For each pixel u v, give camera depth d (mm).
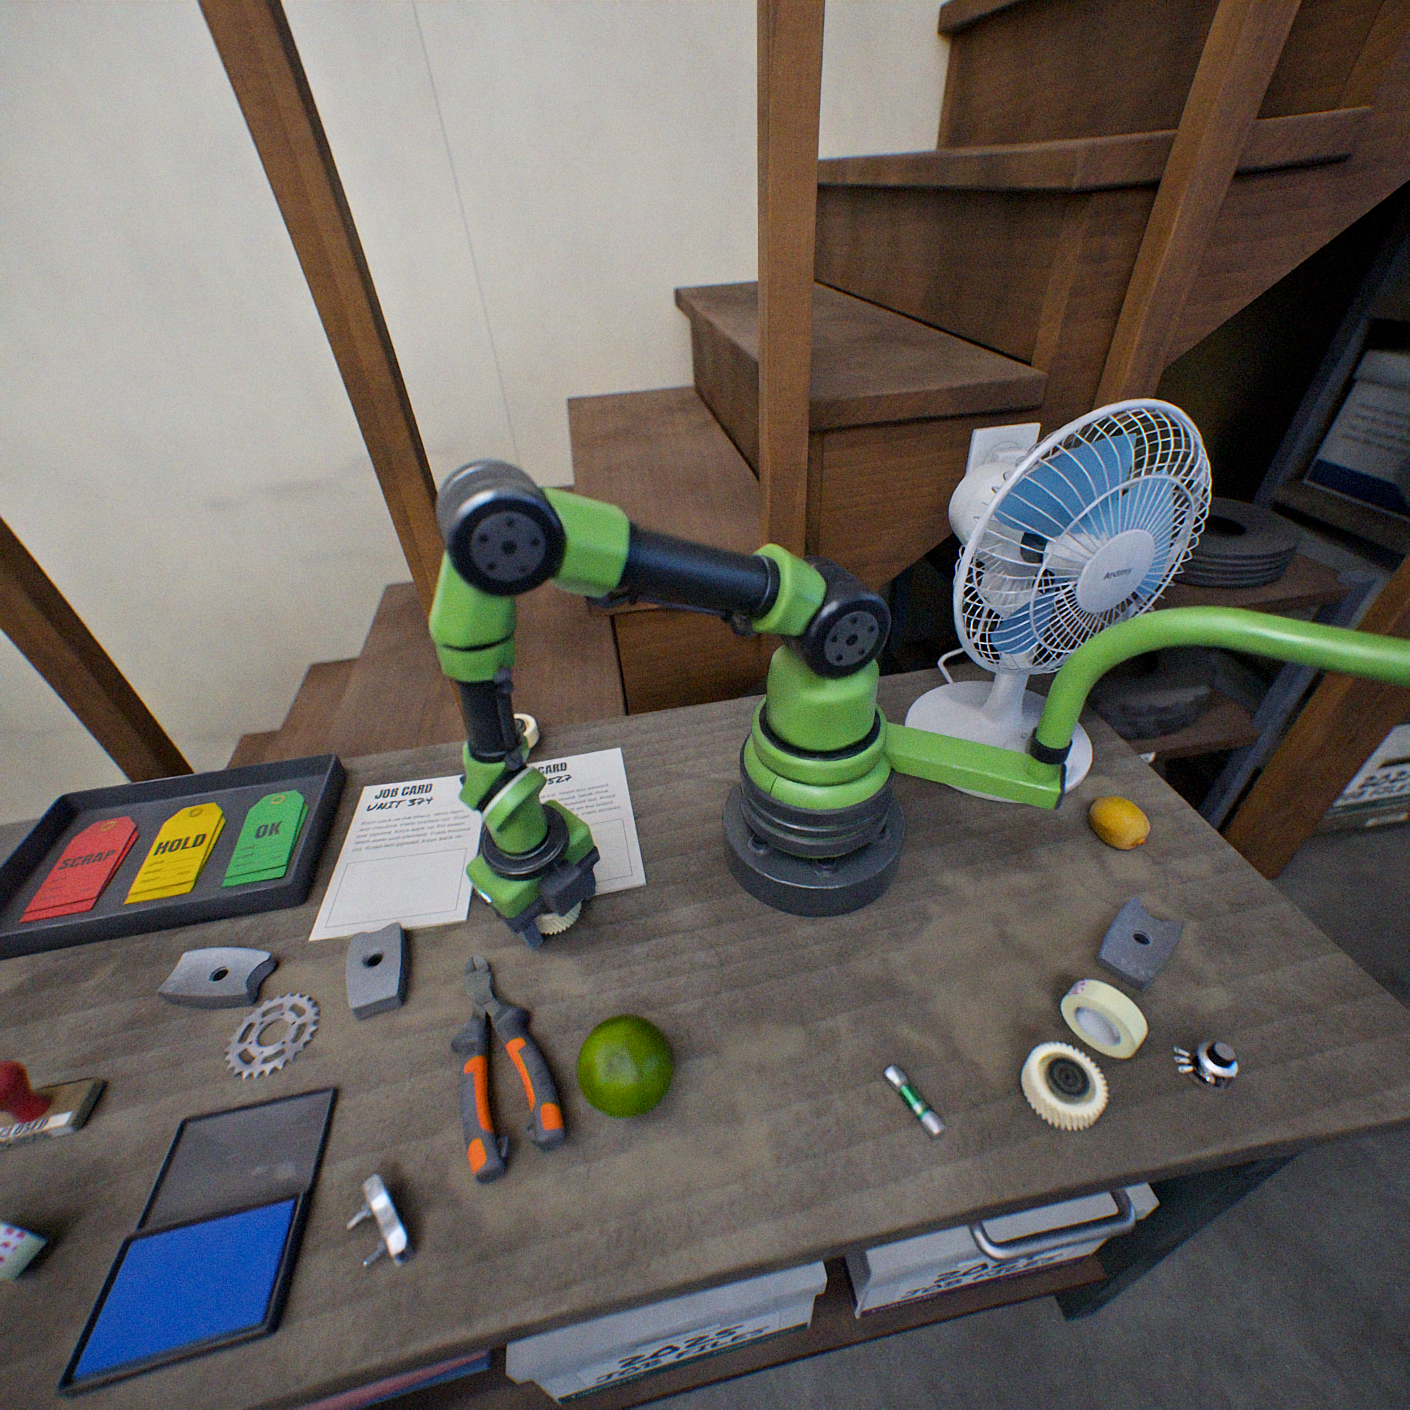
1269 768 1426
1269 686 1665
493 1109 531
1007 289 845
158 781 799
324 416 1529
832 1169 487
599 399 1561
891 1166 487
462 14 1200
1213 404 1902
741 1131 509
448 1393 872
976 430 813
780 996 591
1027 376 783
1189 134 649
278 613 1786
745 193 1418
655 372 1596
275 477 1587
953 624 2211
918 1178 480
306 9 1170
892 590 1587
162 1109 546
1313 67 741
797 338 673
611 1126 517
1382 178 737
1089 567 586
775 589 484
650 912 665
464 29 1211
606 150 1337
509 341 1504
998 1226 761
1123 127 972
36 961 659
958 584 602
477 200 1348
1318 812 1497
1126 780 767
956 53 1318
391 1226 456
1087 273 736
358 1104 539
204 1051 579
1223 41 611
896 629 1632
